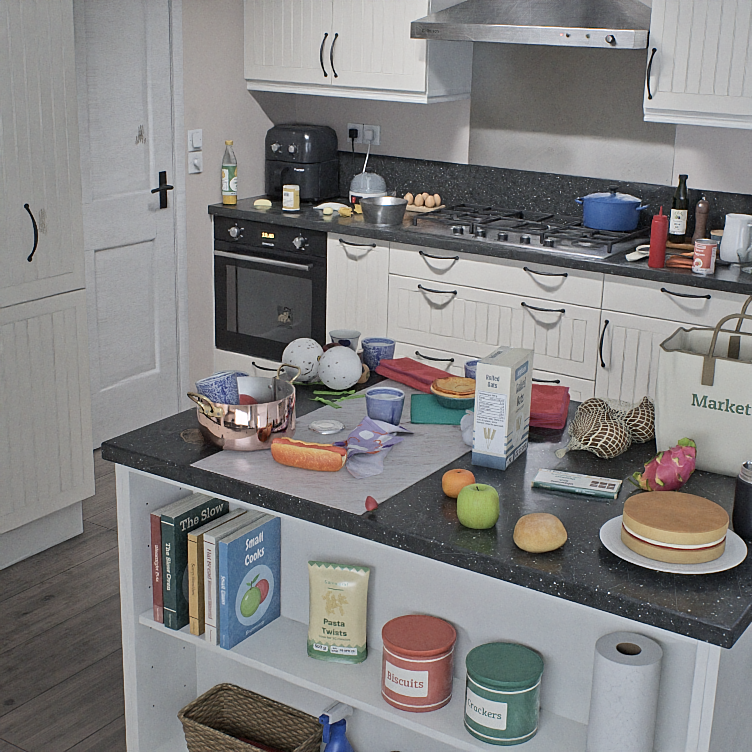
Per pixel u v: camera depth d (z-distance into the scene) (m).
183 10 4.919
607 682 2.040
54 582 3.868
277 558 2.565
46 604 3.730
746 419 2.341
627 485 2.338
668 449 2.440
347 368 2.801
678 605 1.878
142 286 5.032
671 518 2.001
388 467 2.390
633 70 4.720
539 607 2.251
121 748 3.034
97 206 4.736
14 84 3.549
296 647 2.493
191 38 4.987
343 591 2.400
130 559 2.557
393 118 5.368
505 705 2.157
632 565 2.007
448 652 2.269
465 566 2.057
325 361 2.812
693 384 2.371
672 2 4.209
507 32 4.437
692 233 4.731
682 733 2.147
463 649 2.371
